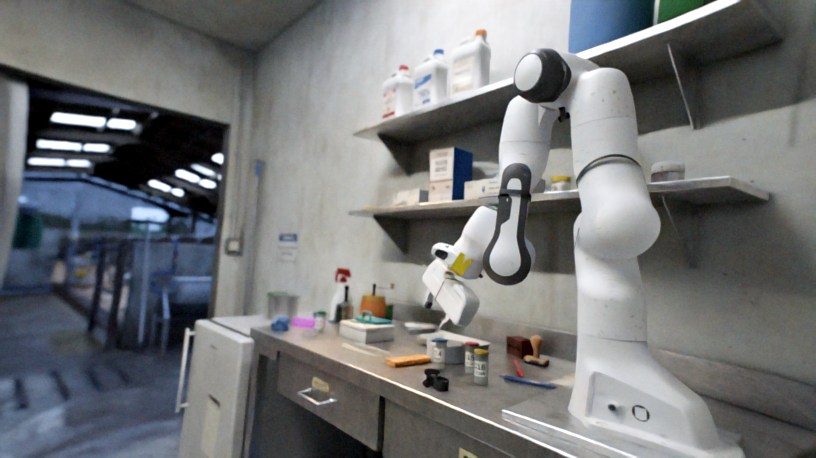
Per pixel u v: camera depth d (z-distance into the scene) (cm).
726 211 104.7
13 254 1099.7
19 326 670.2
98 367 438.2
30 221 1027.5
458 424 81.4
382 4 217.7
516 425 75.3
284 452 169.4
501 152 98.4
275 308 185.3
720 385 102.3
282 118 295.5
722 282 104.1
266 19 292.3
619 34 107.0
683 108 113.0
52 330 626.5
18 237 1021.7
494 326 147.8
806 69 100.0
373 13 223.0
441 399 86.4
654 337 113.0
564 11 140.8
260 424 153.3
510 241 90.4
